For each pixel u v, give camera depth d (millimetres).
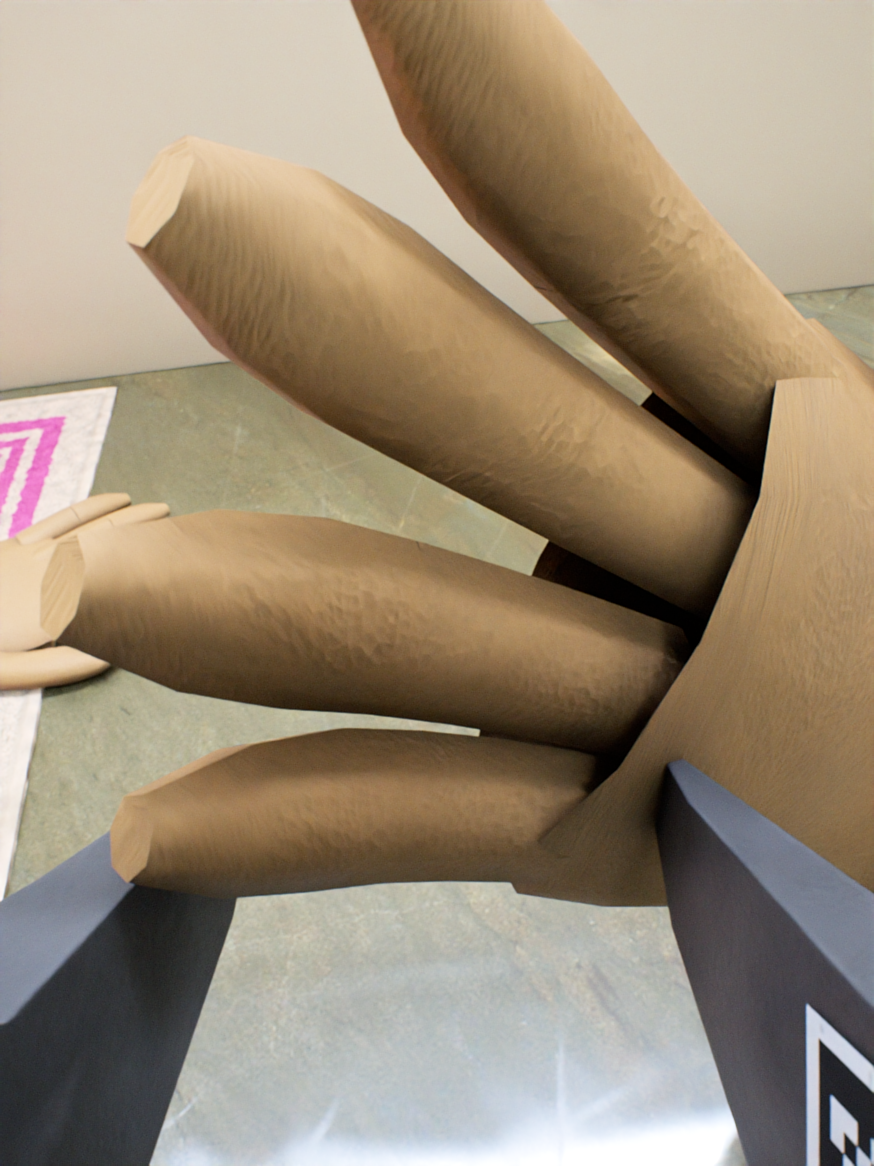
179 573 75
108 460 638
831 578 124
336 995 365
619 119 84
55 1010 76
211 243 66
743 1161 313
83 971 80
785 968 85
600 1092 332
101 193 625
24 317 678
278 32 571
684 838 108
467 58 72
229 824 87
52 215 631
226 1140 329
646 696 119
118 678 493
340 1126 330
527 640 104
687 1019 348
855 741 144
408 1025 354
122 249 653
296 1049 351
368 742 102
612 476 102
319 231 70
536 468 95
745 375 108
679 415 131
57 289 667
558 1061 341
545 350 94
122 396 697
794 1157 84
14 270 654
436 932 380
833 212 692
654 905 153
